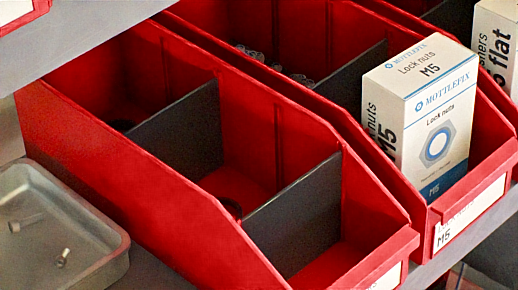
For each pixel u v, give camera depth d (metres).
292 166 0.833
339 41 0.920
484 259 1.165
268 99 0.813
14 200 0.873
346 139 0.800
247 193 0.872
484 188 0.801
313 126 0.790
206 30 1.000
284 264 0.788
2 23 0.433
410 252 0.759
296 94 0.817
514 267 1.136
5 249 0.833
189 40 0.882
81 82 0.916
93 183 0.842
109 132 0.780
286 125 0.813
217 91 0.849
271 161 0.850
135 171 0.783
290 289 0.710
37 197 0.873
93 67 0.918
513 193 0.875
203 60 0.850
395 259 0.747
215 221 0.735
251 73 0.844
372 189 0.776
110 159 0.802
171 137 0.834
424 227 0.785
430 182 0.830
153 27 0.878
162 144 0.831
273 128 0.821
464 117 0.818
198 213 0.747
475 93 0.837
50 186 0.852
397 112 0.767
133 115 0.948
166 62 0.884
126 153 0.780
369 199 0.784
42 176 0.854
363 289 0.733
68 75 0.902
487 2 0.841
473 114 0.849
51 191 0.855
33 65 0.464
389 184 0.790
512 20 0.822
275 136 0.826
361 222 0.804
